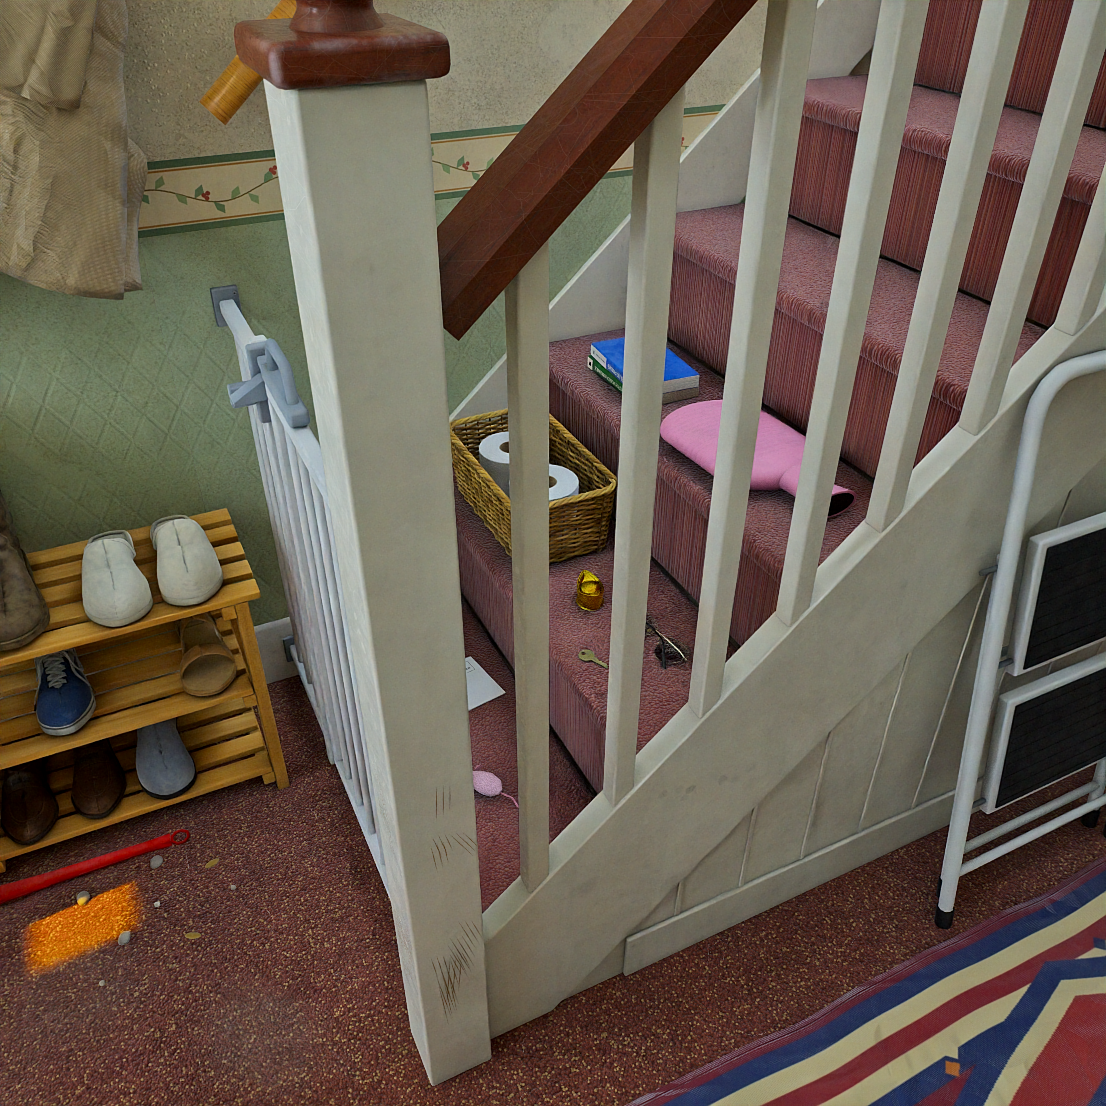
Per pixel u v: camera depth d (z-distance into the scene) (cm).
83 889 151.9
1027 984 139.0
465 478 164.5
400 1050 131.6
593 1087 127.8
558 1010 136.4
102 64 117.1
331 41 56.6
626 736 110.9
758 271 84.3
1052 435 116.3
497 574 153.1
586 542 154.5
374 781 102.3
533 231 70.9
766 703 119.3
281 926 146.8
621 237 171.7
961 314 135.6
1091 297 106.5
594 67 69.4
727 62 164.8
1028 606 122.7
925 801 155.8
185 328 148.2
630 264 80.8
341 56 57.0
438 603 84.1
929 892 152.4
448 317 71.5
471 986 118.7
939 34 162.5
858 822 149.1
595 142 69.3
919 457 128.9
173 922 147.3
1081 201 121.4
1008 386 110.7
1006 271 101.0
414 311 68.9
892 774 145.8
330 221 63.0
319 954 143.1
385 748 90.7
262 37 57.6
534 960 126.8
